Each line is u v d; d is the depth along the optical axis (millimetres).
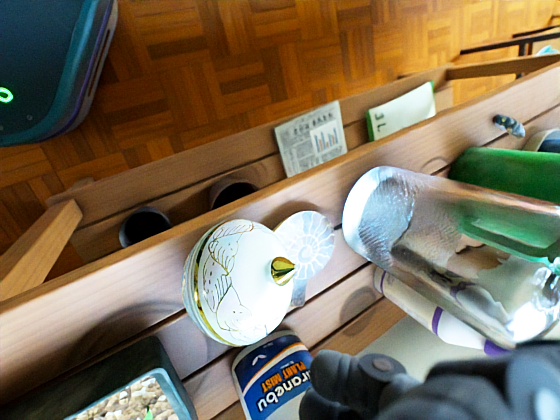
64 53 403
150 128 695
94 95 623
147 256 210
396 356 398
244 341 173
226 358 273
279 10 767
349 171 284
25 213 621
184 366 252
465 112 352
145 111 679
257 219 247
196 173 583
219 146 591
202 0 673
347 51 905
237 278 164
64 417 170
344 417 85
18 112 397
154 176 546
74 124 546
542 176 282
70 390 190
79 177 654
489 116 381
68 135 622
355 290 341
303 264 270
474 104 357
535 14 1367
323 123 692
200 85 723
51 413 175
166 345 238
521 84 399
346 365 82
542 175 283
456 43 1144
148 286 216
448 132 346
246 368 257
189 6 664
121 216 537
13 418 179
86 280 194
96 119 637
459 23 1121
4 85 382
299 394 226
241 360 266
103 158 664
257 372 249
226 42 724
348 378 79
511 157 318
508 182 307
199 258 171
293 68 832
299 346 276
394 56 1005
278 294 180
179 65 687
